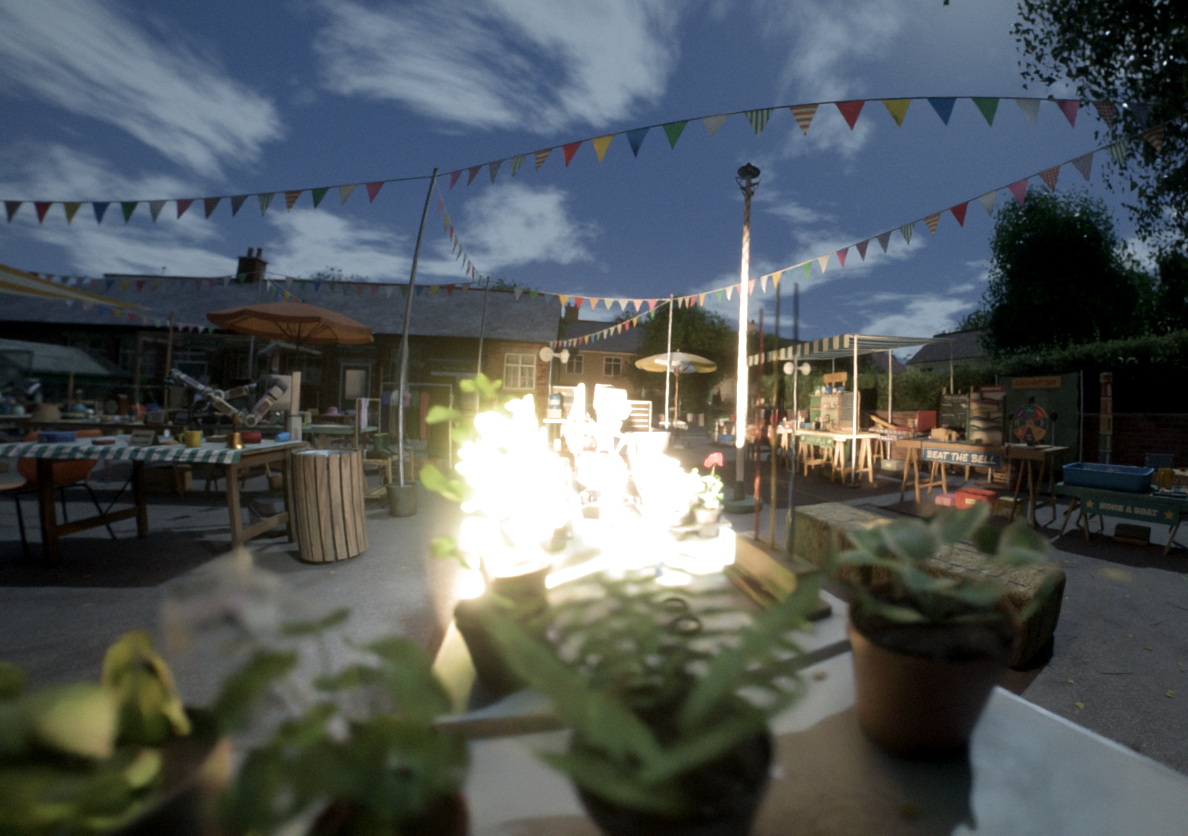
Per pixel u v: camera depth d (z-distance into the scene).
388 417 4.384
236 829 0.058
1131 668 1.056
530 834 0.194
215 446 1.205
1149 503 2.137
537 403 10.950
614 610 0.302
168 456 0.956
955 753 0.302
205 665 0.615
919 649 0.320
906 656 0.314
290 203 2.101
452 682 0.353
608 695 0.208
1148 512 2.135
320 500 1.524
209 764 0.095
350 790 0.090
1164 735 0.704
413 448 6.722
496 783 0.234
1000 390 3.692
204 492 1.844
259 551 1.424
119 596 0.663
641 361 8.983
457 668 0.381
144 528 1.086
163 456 0.941
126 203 1.274
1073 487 2.703
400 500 2.629
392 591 1.504
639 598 0.270
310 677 0.780
